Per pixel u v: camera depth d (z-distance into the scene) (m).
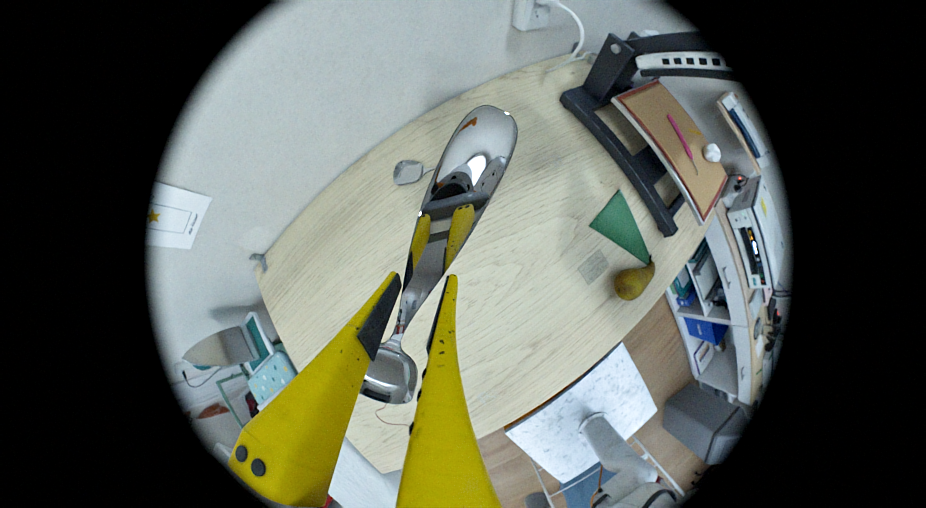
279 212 0.357
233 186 0.218
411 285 0.085
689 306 0.999
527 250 0.379
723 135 0.508
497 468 1.163
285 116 0.209
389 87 0.297
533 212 0.384
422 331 0.377
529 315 0.371
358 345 0.062
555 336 0.366
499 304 0.375
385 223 0.395
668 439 1.071
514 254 0.380
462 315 0.376
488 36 0.284
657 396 1.135
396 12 0.167
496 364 0.367
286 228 0.412
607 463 0.333
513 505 1.111
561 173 0.387
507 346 0.368
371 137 0.383
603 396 0.522
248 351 0.397
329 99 0.242
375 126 0.363
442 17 0.208
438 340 0.060
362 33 0.173
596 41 0.387
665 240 0.366
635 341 1.192
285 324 0.391
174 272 0.175
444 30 0.235
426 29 0.219
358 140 0.366
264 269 0.402
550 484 1.120
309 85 0.196
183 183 0.124
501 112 0.052
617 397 0.518
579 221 0.379
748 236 0.462
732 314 0.592
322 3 0.099
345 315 0.386
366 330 0.066
